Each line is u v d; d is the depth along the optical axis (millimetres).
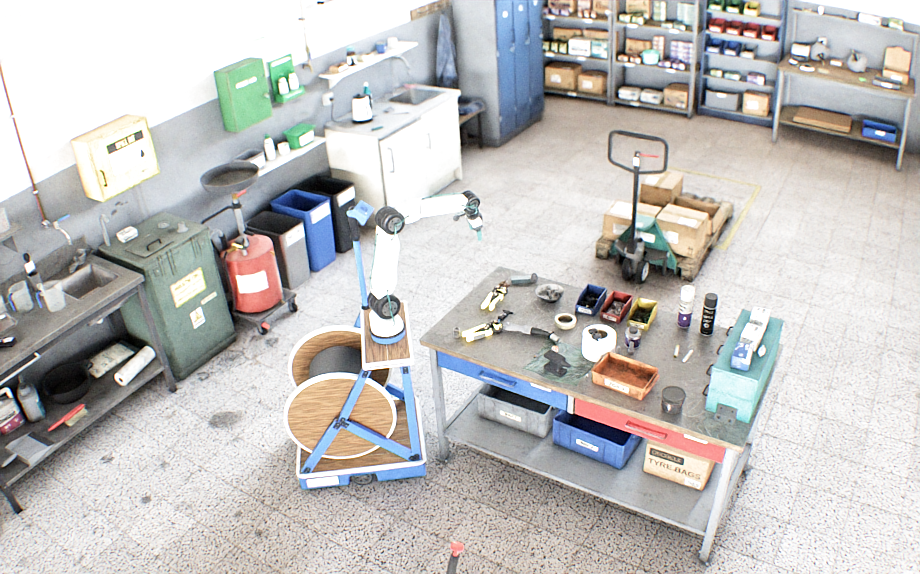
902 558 3221
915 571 3137
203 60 4940
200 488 4018
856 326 4853
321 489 3980
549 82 9166
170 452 4271
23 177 4017
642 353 3457
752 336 3028
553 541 3592
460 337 3658
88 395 4404
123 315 4860
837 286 5284
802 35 7492
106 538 3714
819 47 7219
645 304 3716
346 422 3715
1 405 4046
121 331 4953
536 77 8092
